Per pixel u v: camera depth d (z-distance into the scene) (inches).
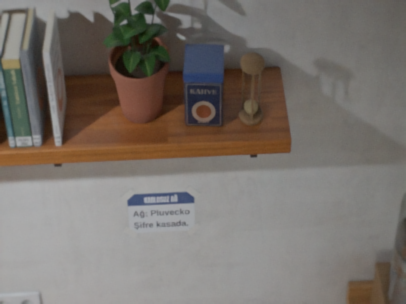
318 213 86.95
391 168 83.97
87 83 74.23
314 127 80.32
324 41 74.73
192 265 90.26
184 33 73.34
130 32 65.26
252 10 72.43
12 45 64.95
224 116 71.35
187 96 68.69
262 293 93.55
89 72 75.09
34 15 66.99
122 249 88.21
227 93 73.35
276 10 72.58
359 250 90.52
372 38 74.86
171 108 72.03
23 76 64.85
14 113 66.78
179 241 88.05
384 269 88.37
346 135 81.14
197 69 67.69
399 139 81.85
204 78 67.54
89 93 73.32
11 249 87.20
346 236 89.16
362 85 77.80
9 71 64.46
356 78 77.29
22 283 90.24
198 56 68.81
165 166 81.99
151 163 81.66
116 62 69.98
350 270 92.27
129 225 86.20
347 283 93.47
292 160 82.55
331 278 92.83
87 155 69.10
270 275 91.94
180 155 69.71
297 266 91.37
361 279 93.23
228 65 75.58
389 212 87.50
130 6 68.47
